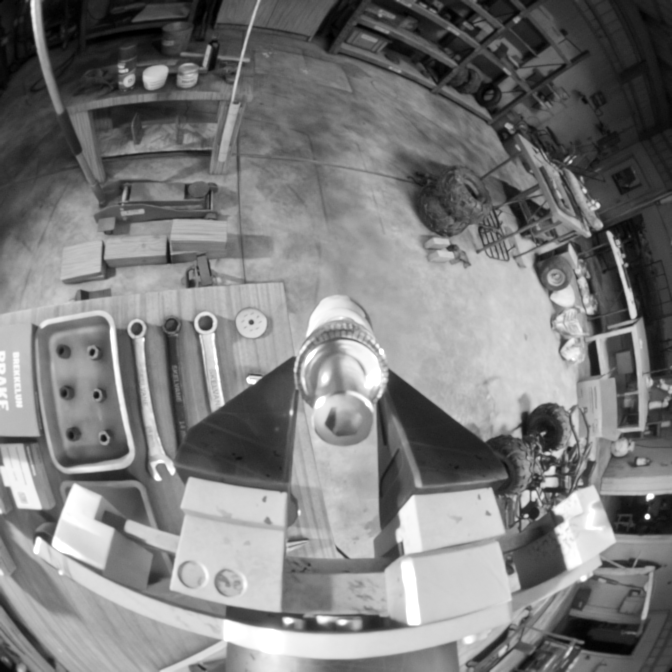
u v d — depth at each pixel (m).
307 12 1.402
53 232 0.783
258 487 0.056
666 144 2.296
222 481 0.055
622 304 5.328
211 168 1.128
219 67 0.683
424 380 1.473
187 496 0.050
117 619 0.158
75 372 0.236
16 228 0.668
